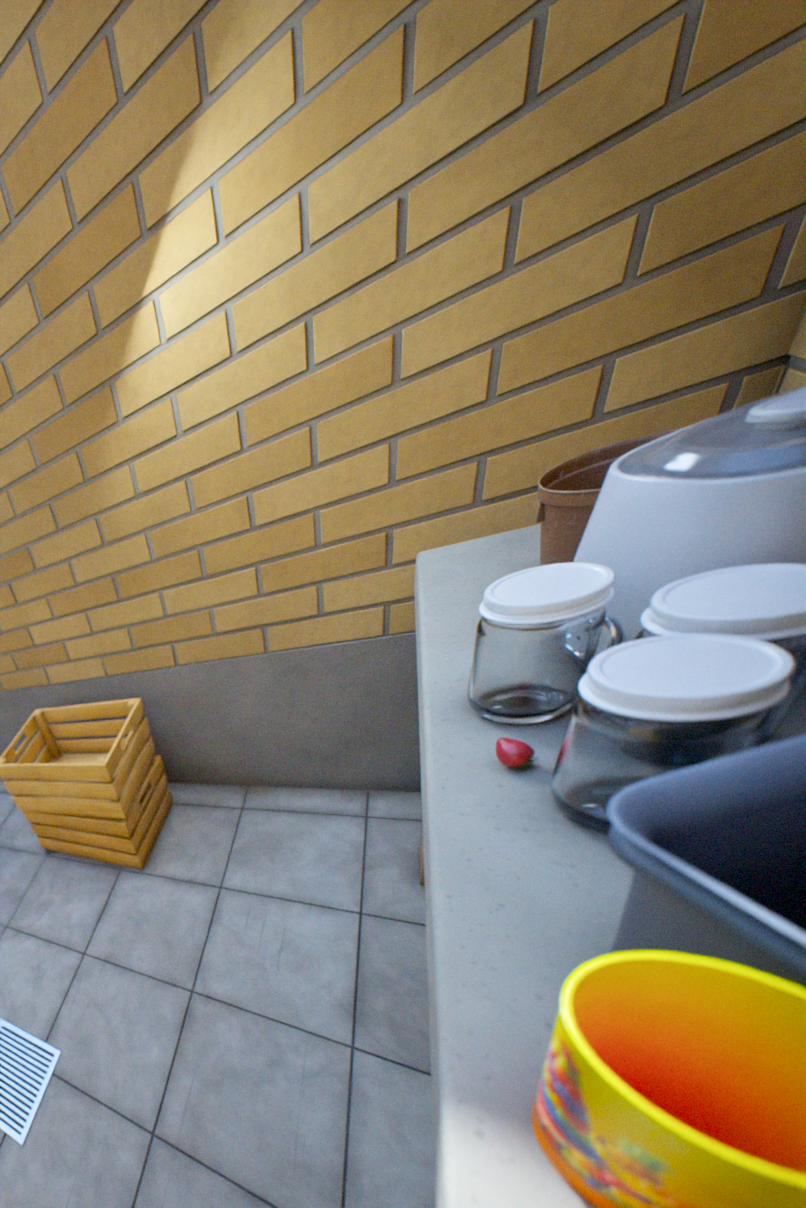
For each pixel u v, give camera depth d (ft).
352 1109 2.517
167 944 3.736
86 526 3.742
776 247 1.684
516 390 2.197
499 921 1.067
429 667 1.758
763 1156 0.640
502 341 2.128
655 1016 0.680
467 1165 0.822
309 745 3.964
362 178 2.039
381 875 3.371
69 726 4.960
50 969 4.068
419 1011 2.696
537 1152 0.798
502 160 1.847
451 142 1.876
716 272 1.769
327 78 1.933
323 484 2.790
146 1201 2.623
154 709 4.602
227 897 3.803
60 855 5.112
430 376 2.302
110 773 3.785
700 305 1.826
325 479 2.770
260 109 2.060
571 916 1.014
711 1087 0.678
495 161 1.856
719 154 1.632
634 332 1.937
